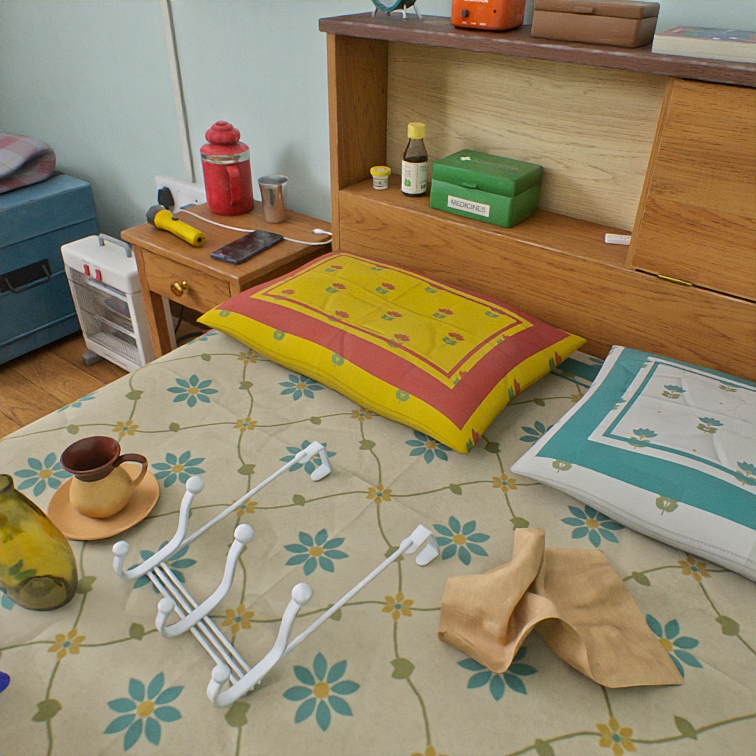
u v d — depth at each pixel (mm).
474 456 925
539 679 654
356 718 620
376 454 926
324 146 1538
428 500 854
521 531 752
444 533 808
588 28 960
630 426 831
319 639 687
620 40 940
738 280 961
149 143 1924
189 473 889
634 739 607
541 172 1209
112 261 1760
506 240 1161
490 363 960
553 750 598
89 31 1864
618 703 635
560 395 1047
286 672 657
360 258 1233
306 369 1016
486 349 979
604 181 1173
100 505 789
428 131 1340
